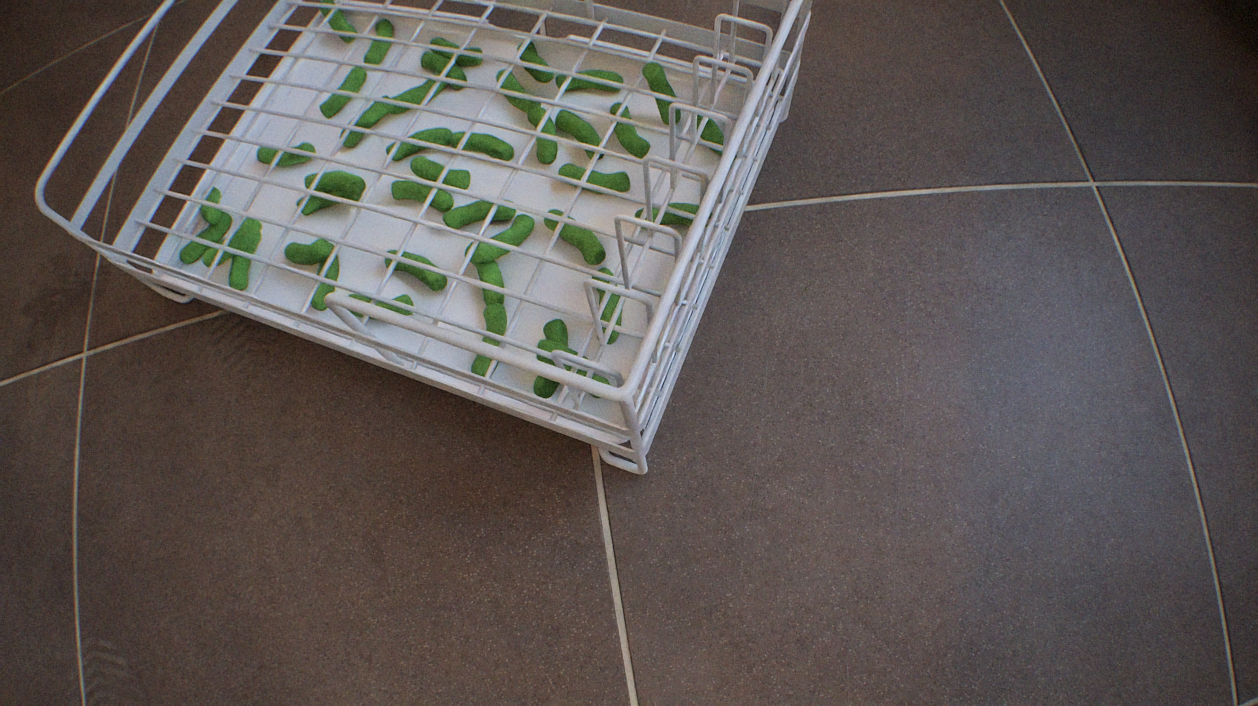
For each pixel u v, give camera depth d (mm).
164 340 470
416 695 415
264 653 420
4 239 500
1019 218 486
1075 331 466
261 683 415
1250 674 410
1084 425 451
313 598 428
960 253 479
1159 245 484
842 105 508
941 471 444
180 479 446
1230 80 531
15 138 531
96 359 468
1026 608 424
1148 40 538
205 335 470
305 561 433
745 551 434
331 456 448
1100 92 518
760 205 489
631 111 480
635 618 426
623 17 447
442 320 395
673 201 462
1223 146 510
